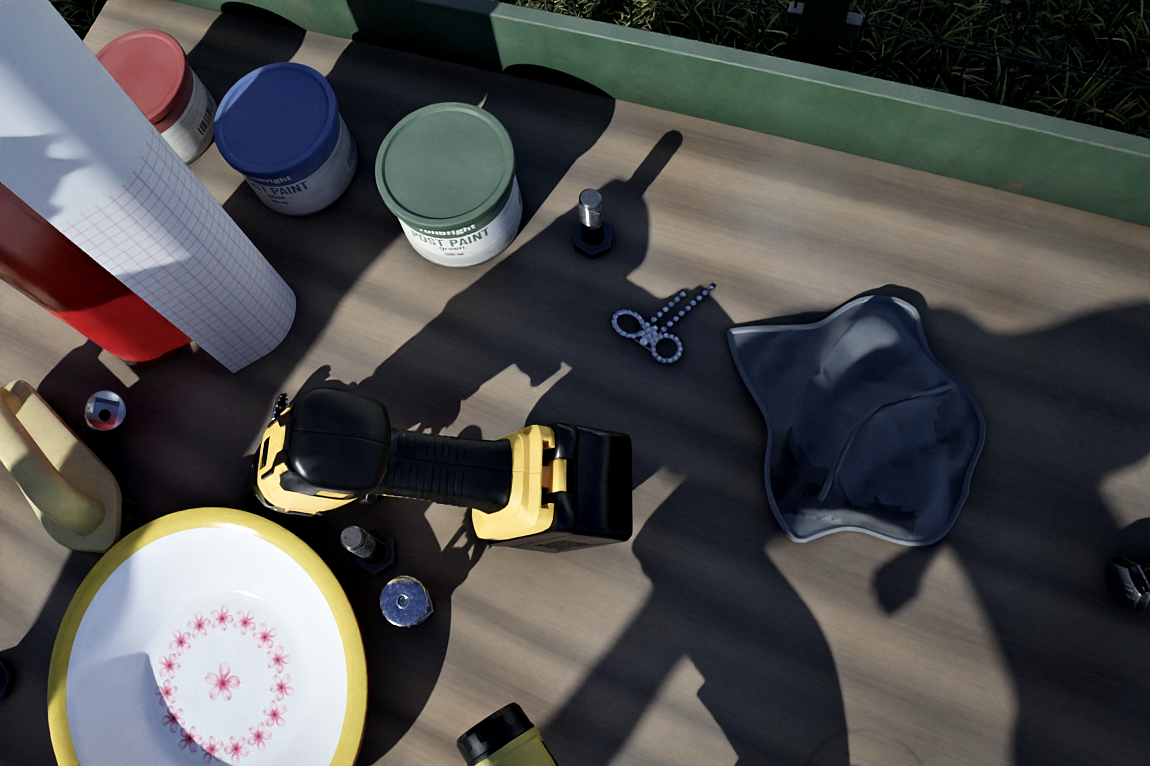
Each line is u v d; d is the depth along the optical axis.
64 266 0.607
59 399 0.766
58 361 0.783
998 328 0.577
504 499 0.522
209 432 0.714
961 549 0.530
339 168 0.746
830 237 0.638
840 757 0.502
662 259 0.669
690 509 0.589
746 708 0.529
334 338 0.718
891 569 0.537
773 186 0.667
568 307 0.674
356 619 0.577
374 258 0.738
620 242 0.684
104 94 0.479
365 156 0.783
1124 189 0.554
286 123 0.723
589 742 0.546
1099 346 0.553
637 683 0.553
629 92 0.719
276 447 0.525
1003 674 0.494
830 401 0.566
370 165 0.778
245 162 0.718
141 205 0.531
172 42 0.794
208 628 0.641
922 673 0.508
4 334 0.812
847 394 0.569
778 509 0.566
